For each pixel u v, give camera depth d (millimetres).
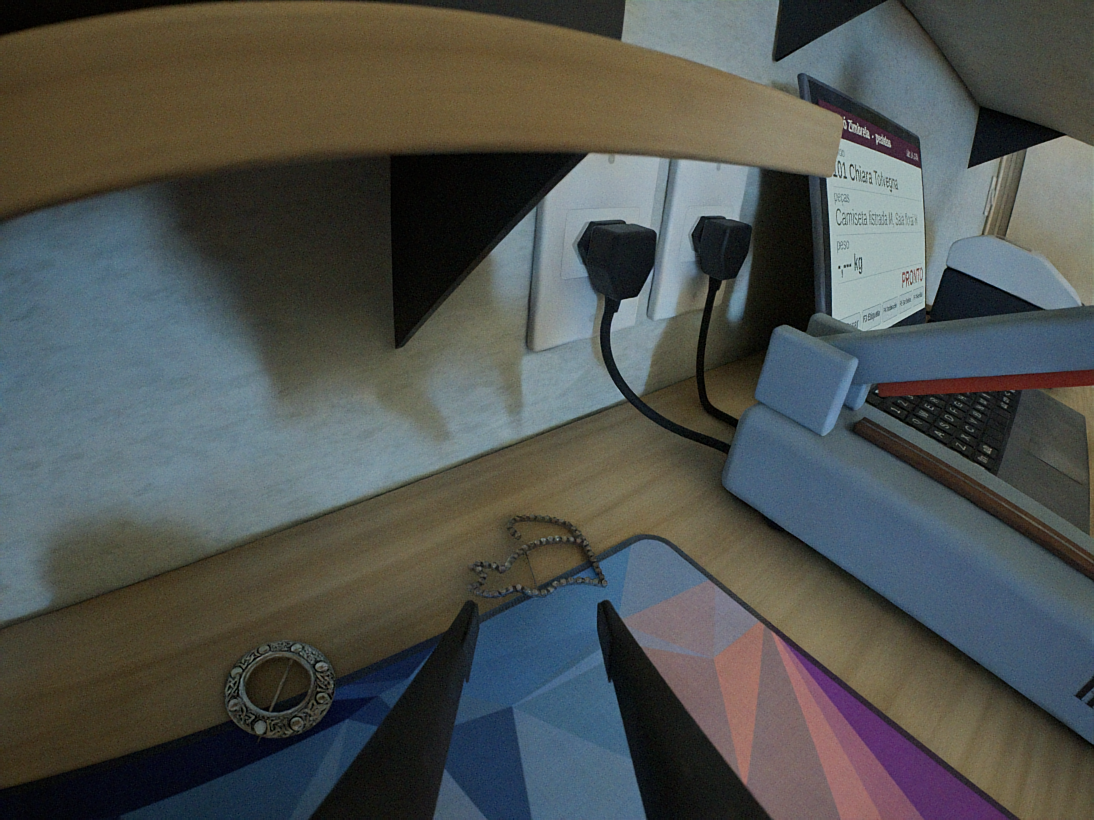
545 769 156
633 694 114
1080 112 468
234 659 176
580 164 252
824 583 239
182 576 204
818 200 315
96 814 104
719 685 188
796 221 436
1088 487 285
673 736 93
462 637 146
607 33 130
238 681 164
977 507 202
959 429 344
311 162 181
